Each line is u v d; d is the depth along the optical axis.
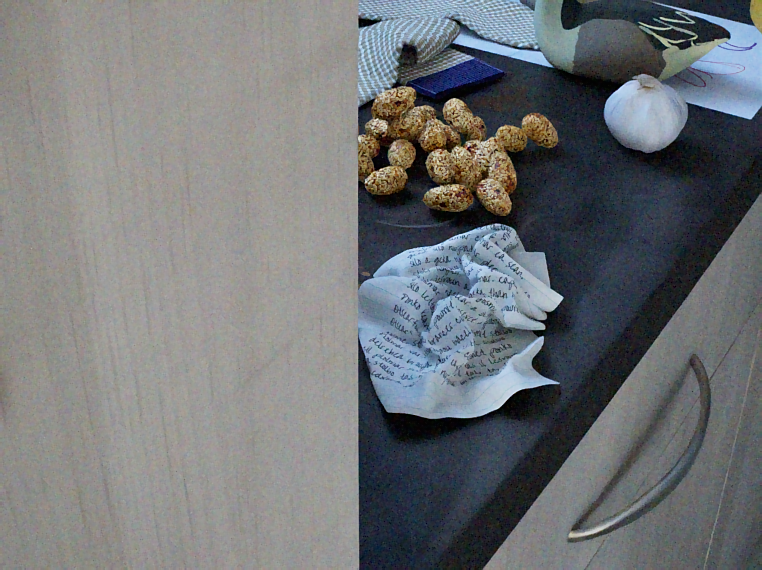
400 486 0.524
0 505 0.255
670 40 0.837
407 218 0.706
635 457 0.750
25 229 0.238
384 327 0.614
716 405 0.939
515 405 0.570
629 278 0.659
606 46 0.842
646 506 0.689
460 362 0.573
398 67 0.867
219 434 0.325
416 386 0.566
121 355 0.278
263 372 0.335
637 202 0.726
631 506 0.682
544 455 0.561
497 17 0.948
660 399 0.761
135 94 0.255
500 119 0.813
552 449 0.569
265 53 0.291
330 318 0.359
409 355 0.596
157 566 0.317
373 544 0.495
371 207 0.716
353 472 0.404
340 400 0.380
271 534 0.367
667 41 0.837
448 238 0.689
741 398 1.034
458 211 0.709
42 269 0.246
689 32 0.839
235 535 0.348
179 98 0.268
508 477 0.530
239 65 0.284
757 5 0.923
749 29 0.958
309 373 0.358
